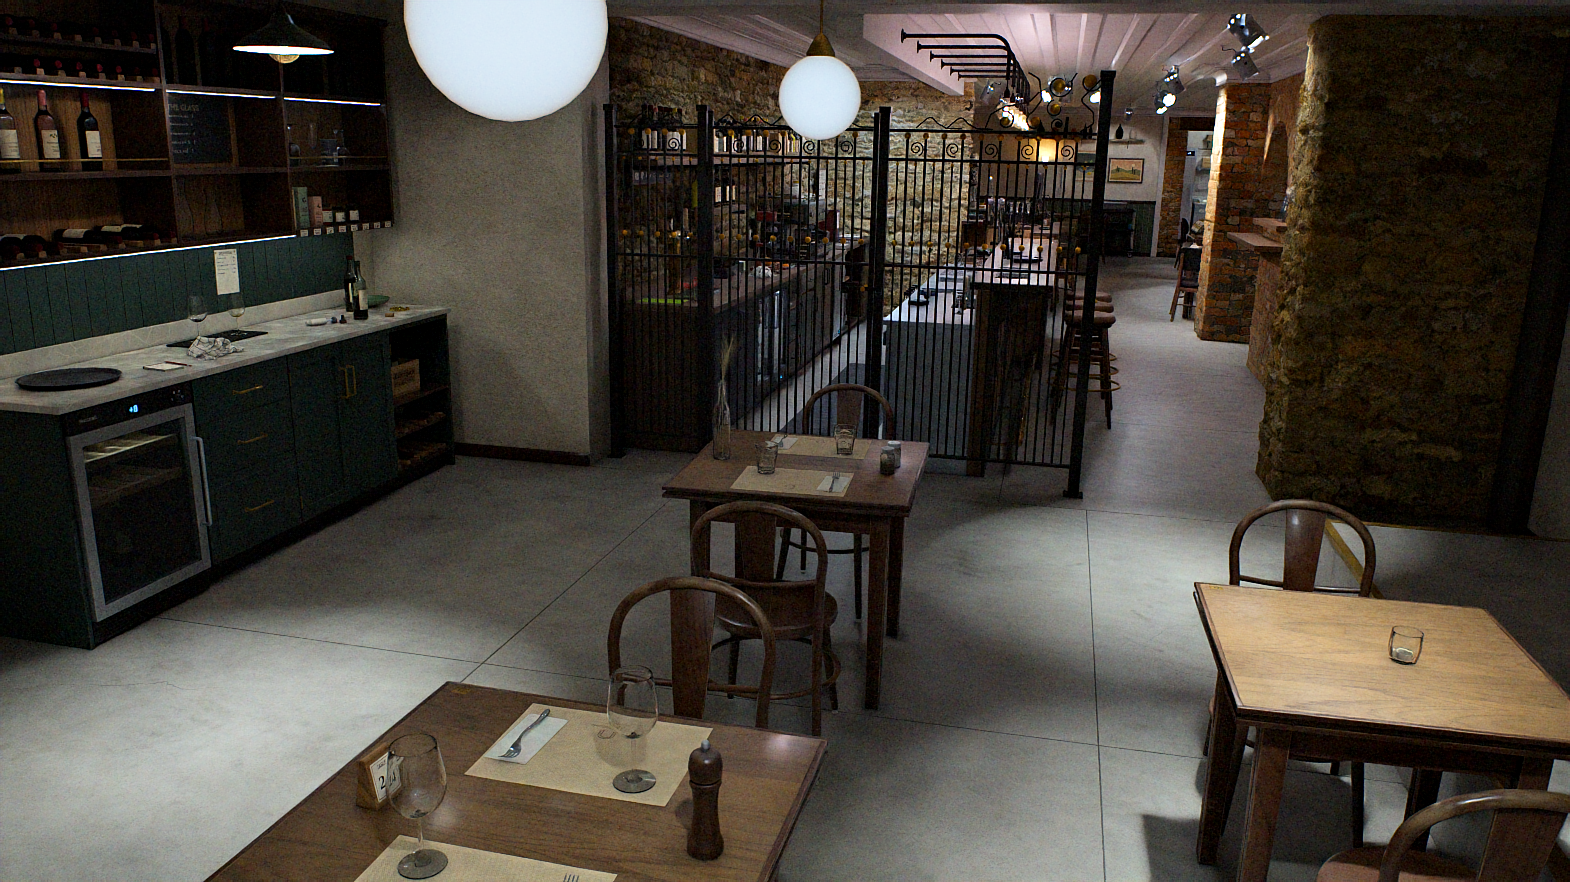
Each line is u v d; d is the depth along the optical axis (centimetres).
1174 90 1097.1
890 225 1230.3
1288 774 338.6
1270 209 1098.5
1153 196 2061.2
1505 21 525.1
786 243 941.3
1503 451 561.4
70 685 377.6
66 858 286.1
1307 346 580.2
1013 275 647.9
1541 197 540.2
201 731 350.7
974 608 459.6
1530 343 538.6
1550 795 172.0
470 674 394.0
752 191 951.2
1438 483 582.7
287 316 580.4
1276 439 613.0
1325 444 592.1
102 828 299.3
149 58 451.0
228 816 306.7
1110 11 557.1
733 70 865.6
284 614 439.5
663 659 408.5
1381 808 321.0
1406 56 538.5
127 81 435.5
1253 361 970.4
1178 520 575.3
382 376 570.0
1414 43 537.5
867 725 364.3
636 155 625.3
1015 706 378.5
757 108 943.7
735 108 880.5
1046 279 590.0
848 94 357.8
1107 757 347.1
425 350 635.3
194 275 515.1
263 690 378.2
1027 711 375.3
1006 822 312.4
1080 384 596.7
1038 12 568.8
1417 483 586.1
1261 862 237.3
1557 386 528.1
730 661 369.0
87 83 417.3
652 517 564.5
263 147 532.3
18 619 409.3
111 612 409.3
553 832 178.1
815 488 362.4
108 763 330.9
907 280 1243.8
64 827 299.1
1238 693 229.0
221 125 522.6
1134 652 421.2
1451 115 540.5
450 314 650.4
